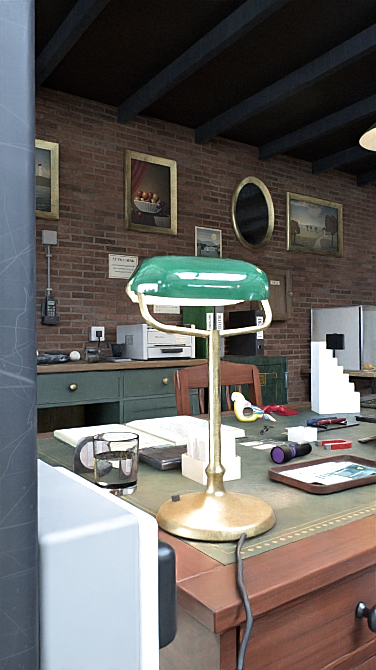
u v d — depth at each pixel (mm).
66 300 3065
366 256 4778
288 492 842
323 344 1687
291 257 4195
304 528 682
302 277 4267
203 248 3661
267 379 3302
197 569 564
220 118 3391
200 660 547
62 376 2545
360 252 4726
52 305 2966
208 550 615
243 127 3611
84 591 142
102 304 3202
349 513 738
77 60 2720
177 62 2702
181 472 973
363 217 4759
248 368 1979
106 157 3229
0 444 125
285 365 3401
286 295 4010
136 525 152
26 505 129
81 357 3118
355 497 812
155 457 1008
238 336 3637
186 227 3584
